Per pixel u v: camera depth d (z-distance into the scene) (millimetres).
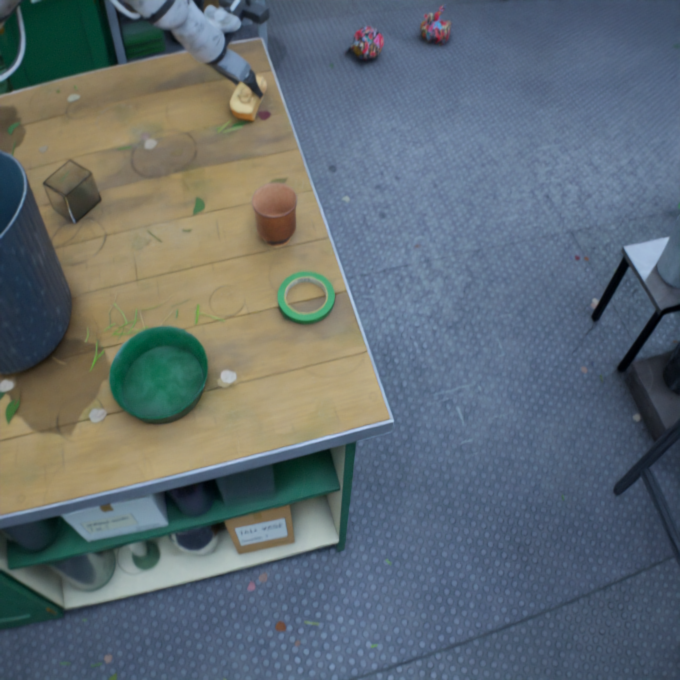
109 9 2393
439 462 1970
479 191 2591
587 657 1658
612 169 2711
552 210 2553
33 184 1306
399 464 1964
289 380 1074
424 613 1730
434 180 2614
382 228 2464
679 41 3390
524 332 2233
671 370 1949
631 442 2018
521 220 2515
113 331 1114
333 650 1671
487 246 2435
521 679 1629
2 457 979
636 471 1780
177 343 1090
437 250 2415
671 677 1617
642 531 1859
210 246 1220
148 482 972
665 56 3275
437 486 1929
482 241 2447
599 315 2237
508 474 1954
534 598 1754
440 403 2078
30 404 1032
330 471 1434
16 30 2326
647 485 1732
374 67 3024
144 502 1224
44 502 944
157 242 1223
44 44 2427
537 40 3242
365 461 1966
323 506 1766
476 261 2394
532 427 2040
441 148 2721
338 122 2790
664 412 1944
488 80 3009
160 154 1356
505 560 1812
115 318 1128
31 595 1399
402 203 2537
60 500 948
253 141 1382
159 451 999
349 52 3088
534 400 2092
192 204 1278
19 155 1356
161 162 1342
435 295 2304
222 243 1225
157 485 984
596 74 3106
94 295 1154
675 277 1848
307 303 1157
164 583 1635
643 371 2022
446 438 2013
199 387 1057
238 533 1539
